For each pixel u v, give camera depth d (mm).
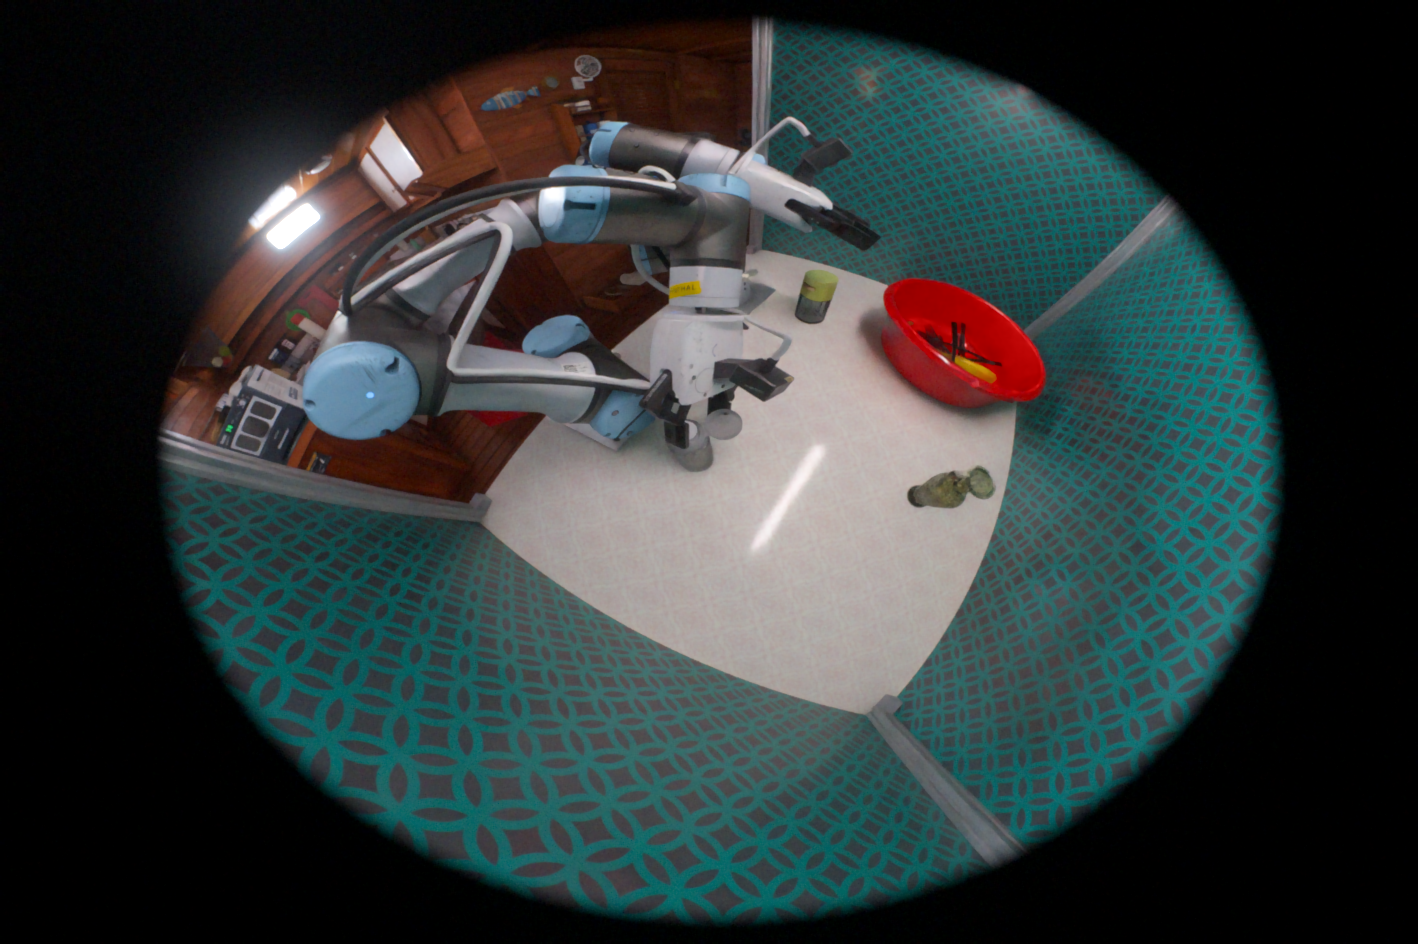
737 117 851
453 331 745
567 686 184
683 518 427
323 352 59
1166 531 90
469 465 1340
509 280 1105
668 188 93
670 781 108
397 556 198
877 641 352
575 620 318
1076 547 209
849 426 465
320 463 527
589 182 64
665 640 369
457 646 152
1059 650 146
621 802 73
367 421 97
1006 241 285
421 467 1042
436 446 1160
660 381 245
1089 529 200
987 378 433
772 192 160
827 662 346
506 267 1025
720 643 365
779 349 212
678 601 388
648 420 332
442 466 1166
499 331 1742
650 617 381
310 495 136
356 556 147
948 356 458
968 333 500
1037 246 246
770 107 180
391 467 877
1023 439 414
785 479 440
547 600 329
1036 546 279
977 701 188
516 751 85
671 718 197
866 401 480
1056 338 357
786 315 555
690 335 213
